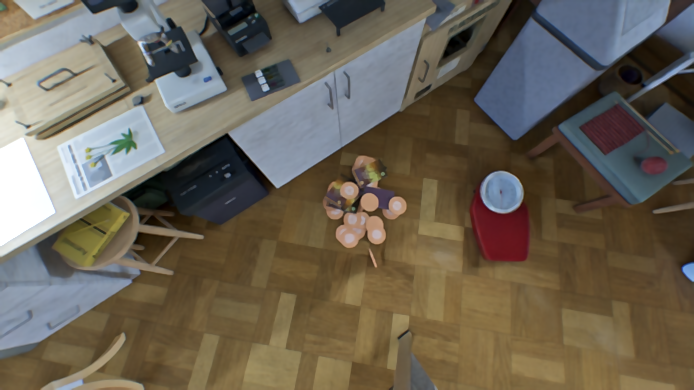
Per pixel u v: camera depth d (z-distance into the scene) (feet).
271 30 3.086
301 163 4.599
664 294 4.531
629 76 5.220
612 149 4.048
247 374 4.235
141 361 4.301
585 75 3.656
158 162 2.616
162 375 4.241
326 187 5.142
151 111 2.780
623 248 4.760
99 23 3.043
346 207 4.844
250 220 4.964
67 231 3.297
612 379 4.175
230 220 4.967
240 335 4.400
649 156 4.020
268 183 5.175
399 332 4.394
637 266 4.668
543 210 4.974
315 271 4.687
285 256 4.767
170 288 4.624
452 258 4.733
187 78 2.700
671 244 4.774
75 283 3.515
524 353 4.290
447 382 4.181
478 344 4.333
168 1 3.233
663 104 5.464
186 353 4.329
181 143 2.668
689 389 4.128
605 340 4.335
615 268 4.661
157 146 2.656
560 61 3.816
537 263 4.696
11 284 2.864
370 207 4.839
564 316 4.444
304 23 3.113
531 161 5.265
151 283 4.651
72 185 2.542
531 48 4.047
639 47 6.064
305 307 4.517
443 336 4.371
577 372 4.207
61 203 2.495
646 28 3.387
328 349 4.329
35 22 2.713
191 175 3.944
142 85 2.877
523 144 5.375
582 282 4.598
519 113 4.877
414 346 4.332
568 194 5.061
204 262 4.748
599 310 4.466
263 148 3.566
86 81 2.726
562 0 3.397
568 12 3.413
